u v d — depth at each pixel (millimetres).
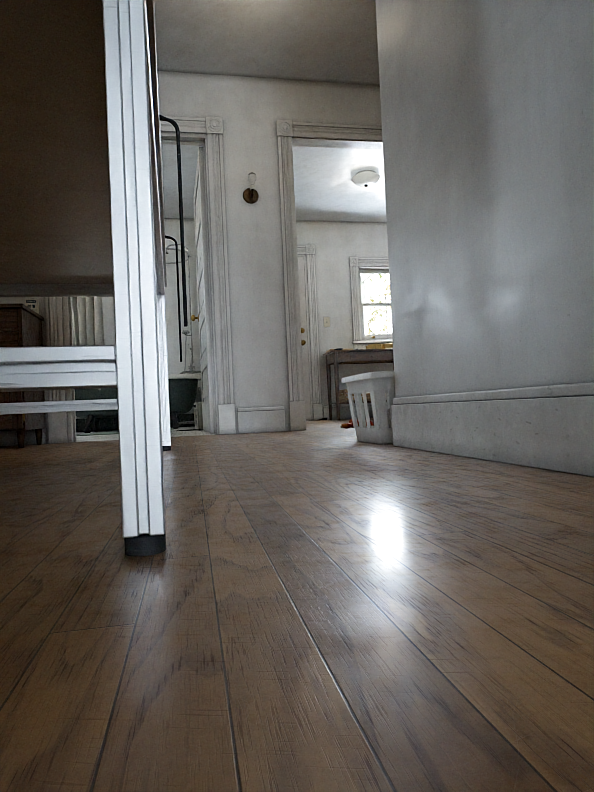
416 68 1720
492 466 1235
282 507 838
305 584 466
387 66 1957
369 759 231
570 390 1065
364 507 807
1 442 3481
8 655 351
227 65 3733
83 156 1162
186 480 1237
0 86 907
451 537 604
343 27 3412
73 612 424
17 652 355
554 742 237
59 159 1170
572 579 447
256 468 1426
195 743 248
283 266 3859
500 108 1280
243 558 557
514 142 1232
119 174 593
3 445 3483
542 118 1134
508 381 1293
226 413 3738
